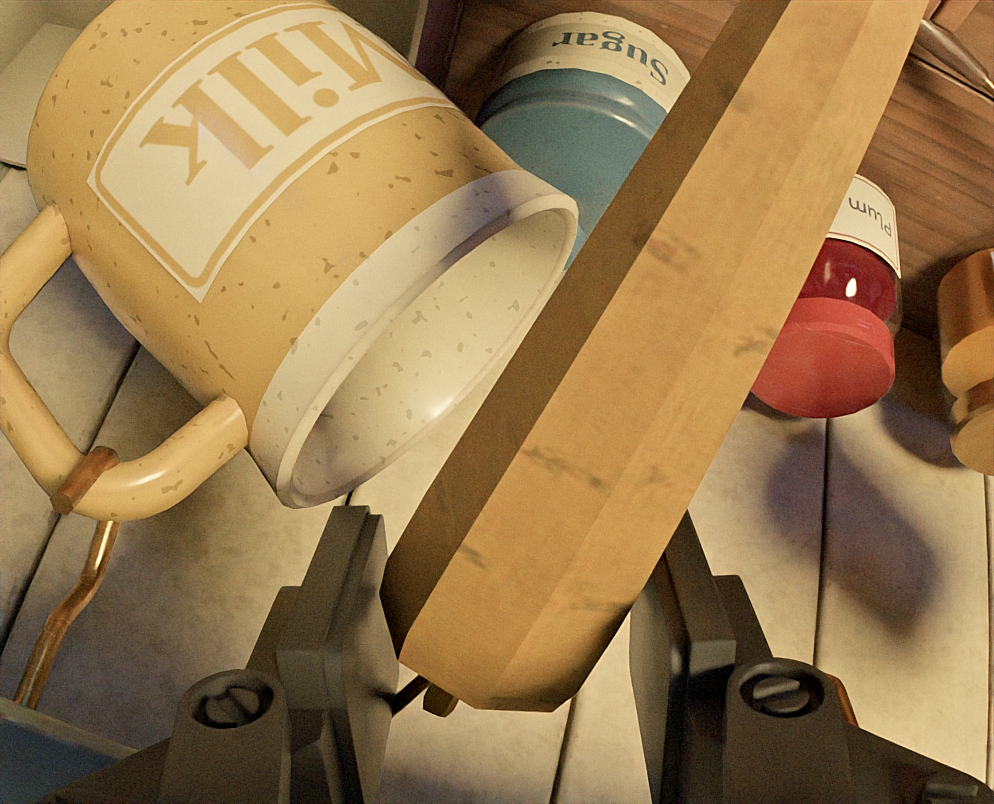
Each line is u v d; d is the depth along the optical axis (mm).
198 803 78
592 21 331
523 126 315
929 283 419
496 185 152
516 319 209
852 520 382
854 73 82
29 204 347
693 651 96
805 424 399
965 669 362
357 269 141
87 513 146
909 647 359
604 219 99
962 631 370
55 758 114
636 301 93
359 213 143
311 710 100
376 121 150
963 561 388
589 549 103
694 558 113
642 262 92
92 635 279
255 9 156
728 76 87
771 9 83
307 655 97
